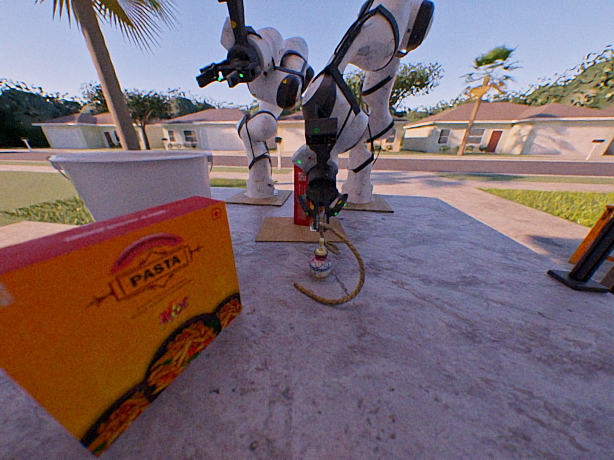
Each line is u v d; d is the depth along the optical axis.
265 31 0.535
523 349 0.299
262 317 0.351
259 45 0.497
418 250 0.567
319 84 0.422
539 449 0.202
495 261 0.517
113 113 4.046
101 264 0.167
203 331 0.289
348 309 0.369
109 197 0.341
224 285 0.309
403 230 0.692
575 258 1.980
